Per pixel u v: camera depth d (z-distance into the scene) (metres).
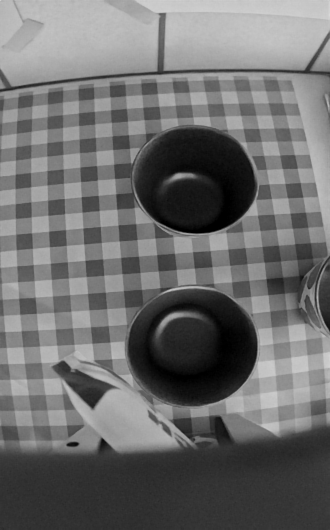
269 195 0.338
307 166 0.343
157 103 0.348
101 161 0.339
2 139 0.340
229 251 0.331
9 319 0.318
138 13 0.260
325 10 0.256
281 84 0.355
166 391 0.261
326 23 0.275
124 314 0.322
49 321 0.319
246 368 0.256
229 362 0.285
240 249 0.331
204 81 0.352
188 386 0.279
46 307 0.321
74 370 0.101
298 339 0.322
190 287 0.255
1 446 0.303
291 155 0.344
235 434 0.100
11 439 0.304
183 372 0.305
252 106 0.350
